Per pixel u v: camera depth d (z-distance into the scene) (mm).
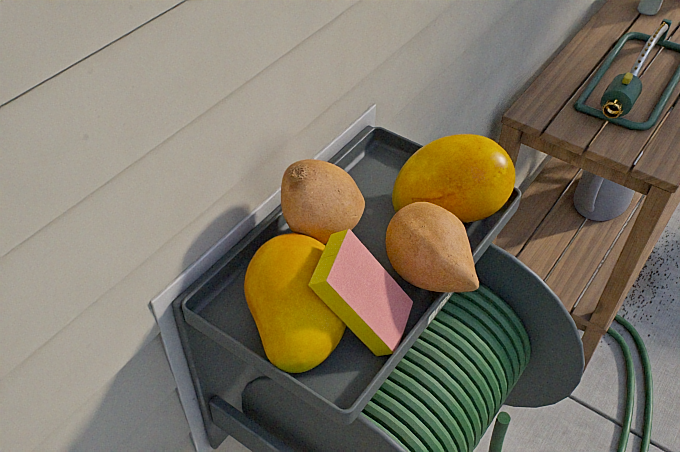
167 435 897
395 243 758
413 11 943
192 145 683
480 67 1260
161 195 675
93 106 558
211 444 994
